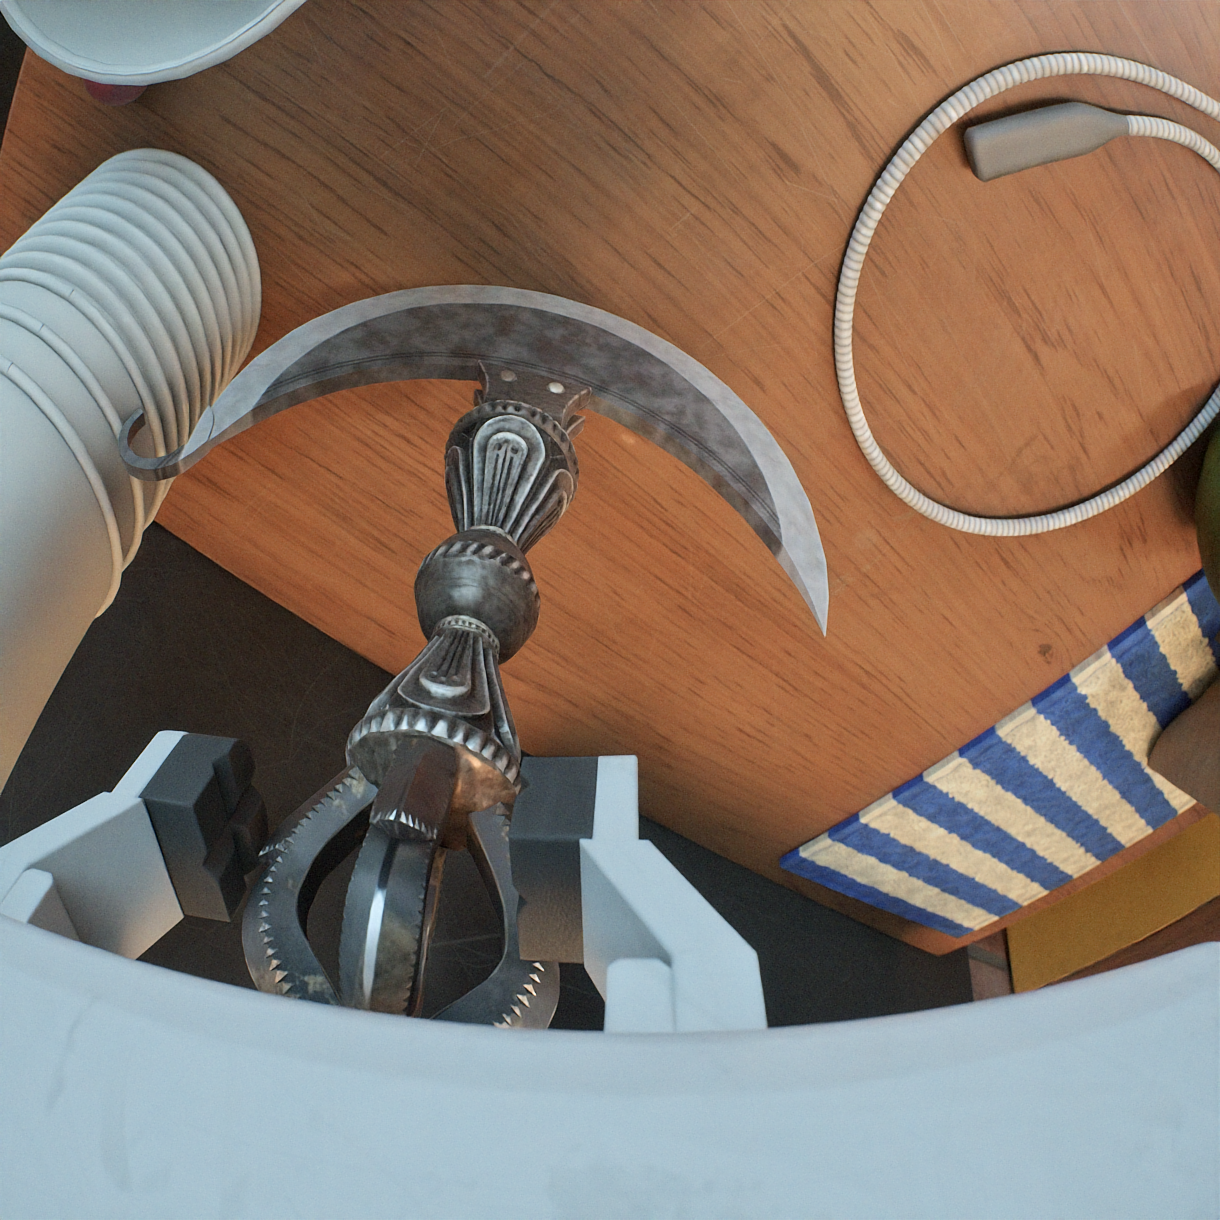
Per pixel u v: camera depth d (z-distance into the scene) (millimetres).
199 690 255
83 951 51
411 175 178
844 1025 50
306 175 177
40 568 118
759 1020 59
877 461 226
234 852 94
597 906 81
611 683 314
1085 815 376
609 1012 60
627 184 180
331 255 194
